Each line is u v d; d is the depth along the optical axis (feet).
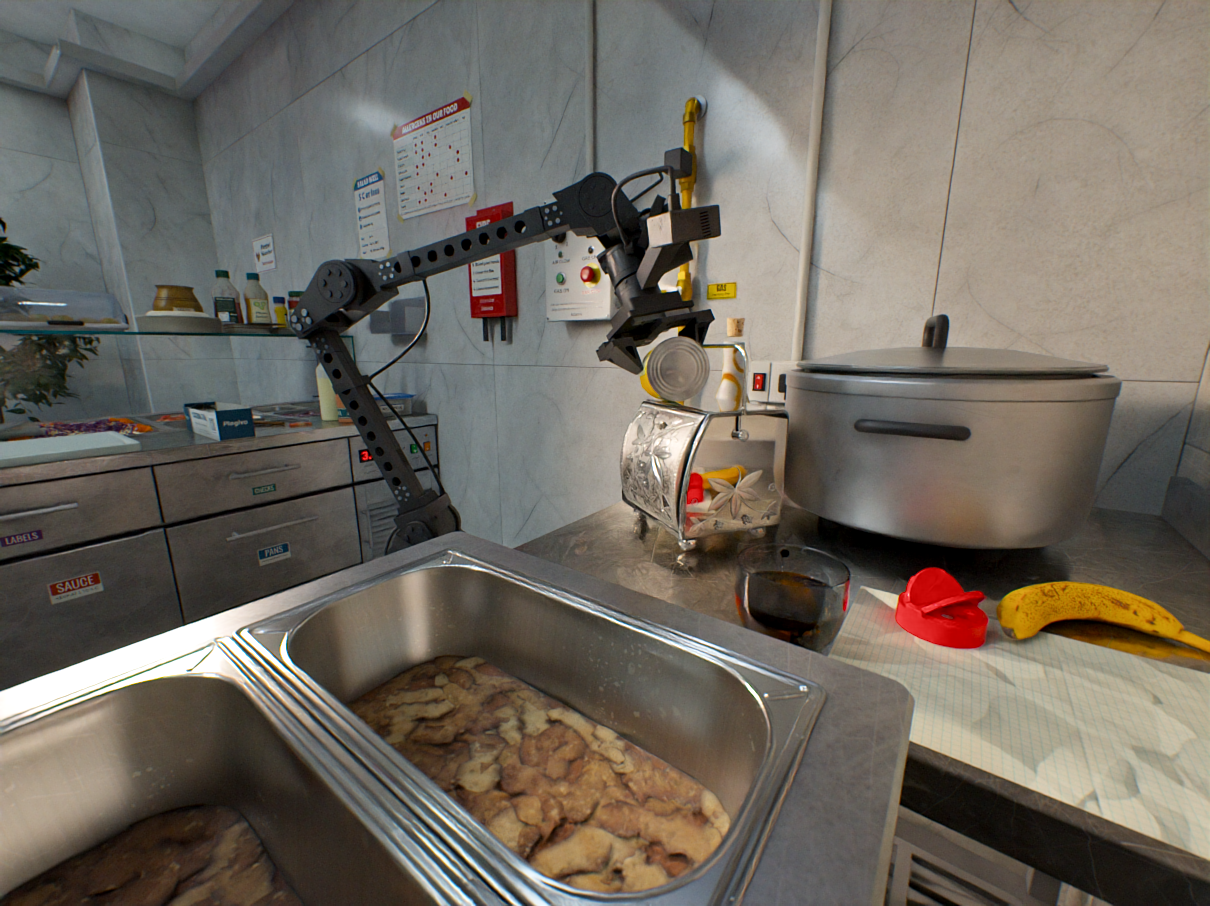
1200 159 2.243
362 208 6.297
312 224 7.145
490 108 4.732
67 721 0.829
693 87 3.548
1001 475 1.669
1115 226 2.435
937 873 2.807
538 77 4.338
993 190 2.681
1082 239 2.511
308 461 5.001
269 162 7.606
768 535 2.124
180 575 4.276
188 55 8.720
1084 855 0.837
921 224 2.895
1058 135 2.498
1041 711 1.092
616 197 1.884
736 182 3.483
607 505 4.718
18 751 0.788
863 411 1.847
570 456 4.896
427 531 2.502
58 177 8.934
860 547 1.992
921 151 2.837
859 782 0.684
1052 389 1.593
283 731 0.775
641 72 3.763
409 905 0.572
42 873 0.811
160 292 5.874
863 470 1.877
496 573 1.317
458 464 6.035
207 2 7.600
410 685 1.270
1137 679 1.196
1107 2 2.327
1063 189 2.521
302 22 6.396
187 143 9.004
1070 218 2.523
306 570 5.122
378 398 5.722
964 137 2.714
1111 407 1.719
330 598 1.185
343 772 0.695
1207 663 1.256
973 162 2.710
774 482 1.978
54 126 8.820
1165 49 2.248
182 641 1.021
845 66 2.984
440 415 6.082
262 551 4.766
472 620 1.370
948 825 0.959
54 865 0.822
